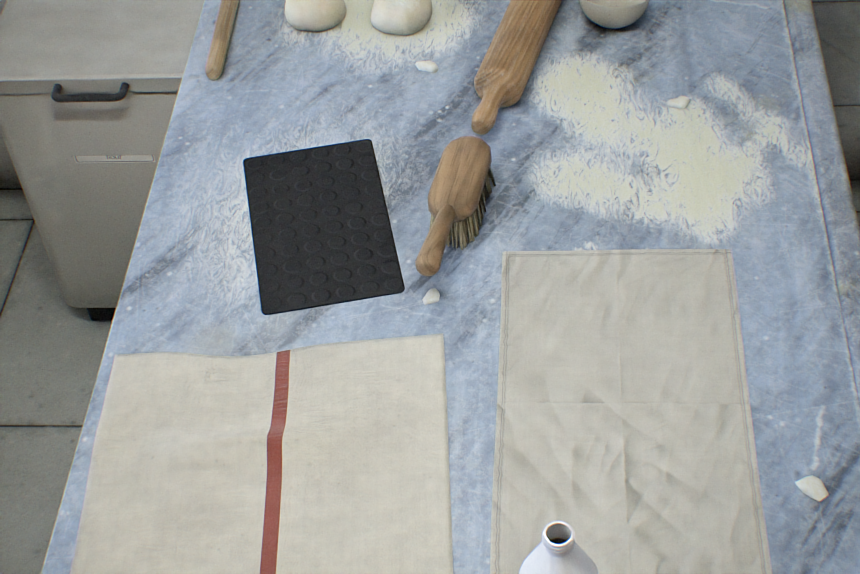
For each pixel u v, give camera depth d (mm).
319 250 1874
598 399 1673
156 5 2764
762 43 2119
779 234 1842
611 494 1580
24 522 2784
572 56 2127
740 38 2131
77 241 2926
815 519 1541
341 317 1792
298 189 1959
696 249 1832
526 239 1866
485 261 1844
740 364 1696
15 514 2798
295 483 1618
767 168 1930
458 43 2168
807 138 1967
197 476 1633
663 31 2155
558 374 1704
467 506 1583
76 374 3041
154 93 2647
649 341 1730
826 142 1951
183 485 1626
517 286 1808
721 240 1842
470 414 1672
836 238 1824
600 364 1710
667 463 1604
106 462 1656
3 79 2636
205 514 1597
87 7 2775
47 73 2636
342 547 1555
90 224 2891
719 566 1508
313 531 1572
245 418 1688
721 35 2139
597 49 2135
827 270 1793
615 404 1667
